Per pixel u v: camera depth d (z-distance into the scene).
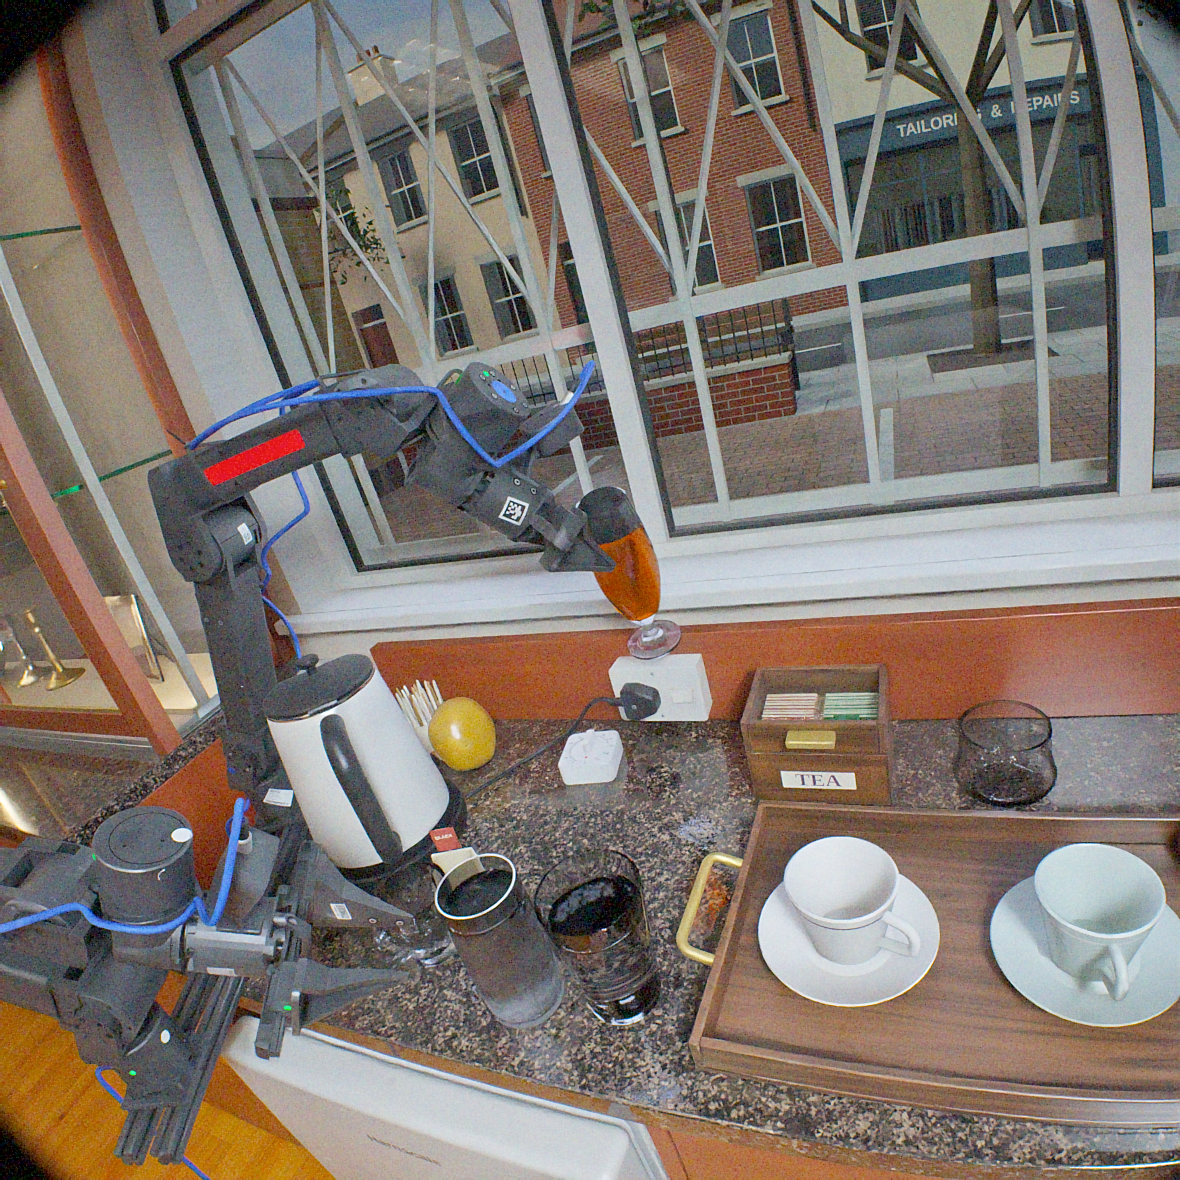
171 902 0.430
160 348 0.933
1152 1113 0.343
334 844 0.711
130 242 0.865
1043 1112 0.372
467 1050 0.532
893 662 0.740
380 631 1.044
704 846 0.674
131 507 1.095
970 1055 0.426
